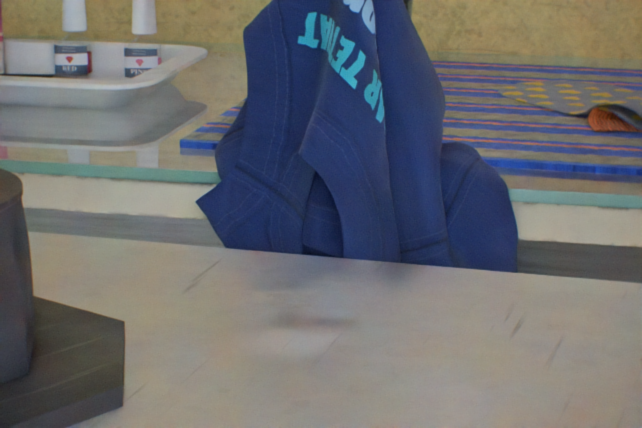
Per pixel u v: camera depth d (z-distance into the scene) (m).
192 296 0.859
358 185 0.920
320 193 0.949
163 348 0.783
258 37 0.950
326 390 0.731
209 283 0.880
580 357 0.772
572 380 0.743
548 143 1.046
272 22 0.948
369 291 0.867
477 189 0.956
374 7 0.929
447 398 0.722
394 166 0.938
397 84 0.930
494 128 1.089
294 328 0.811
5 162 1.022
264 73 0.955
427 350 0.780
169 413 0.705
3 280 0.704
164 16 1.457
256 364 0.762
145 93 1.198
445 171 0.962
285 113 0.959
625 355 0.774
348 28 0.910
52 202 1.025
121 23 1.467
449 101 1.176
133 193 1.012
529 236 0.963
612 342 0.792
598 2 1.370
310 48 0.946
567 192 0.948
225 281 0.884
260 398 0.721
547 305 0.845
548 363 0.764
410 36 0.938
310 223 0.954
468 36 1.401
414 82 0.932
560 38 1.384
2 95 1.173
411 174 0.932
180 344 0.788
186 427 0.690
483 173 0.962
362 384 0.738
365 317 0.827
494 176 0.960
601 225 0.952
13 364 0.715
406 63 0.932
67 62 1.262
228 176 0.967
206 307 0.842
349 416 0.702
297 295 0.861
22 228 0.725
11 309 0.709
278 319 0.824
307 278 0.889
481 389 0.732
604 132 1.078
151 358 0.769
